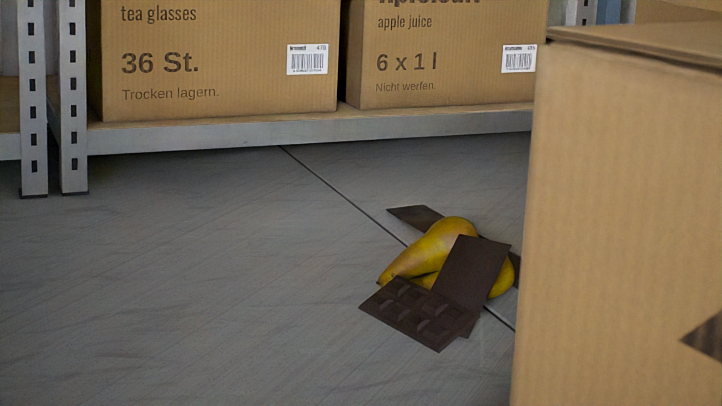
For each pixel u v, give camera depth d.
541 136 0.402
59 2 1.387
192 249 1.253
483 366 0.967
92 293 1.103
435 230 1.155
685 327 0.342
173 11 1.488
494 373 0.954
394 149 1.801
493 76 1.734
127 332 1.010
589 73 0.375
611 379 0.375
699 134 0.332
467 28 1.693
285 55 1.572
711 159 0.328
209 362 0.952
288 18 1.561
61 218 1.350
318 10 1.578
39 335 0.995
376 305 1.077
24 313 1.044
